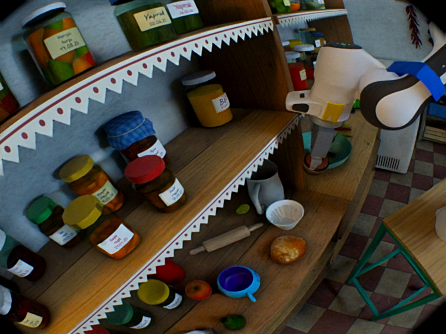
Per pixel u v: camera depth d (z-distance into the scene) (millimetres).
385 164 1621
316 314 1015
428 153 1661
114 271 338
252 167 490
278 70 515
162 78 562
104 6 367
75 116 433
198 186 458
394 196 1480
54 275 349
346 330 857
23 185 379
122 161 552
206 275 655
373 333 766
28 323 212
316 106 423
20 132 176
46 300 298
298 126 631
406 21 1209
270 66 518
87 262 364
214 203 429
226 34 334
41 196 415
